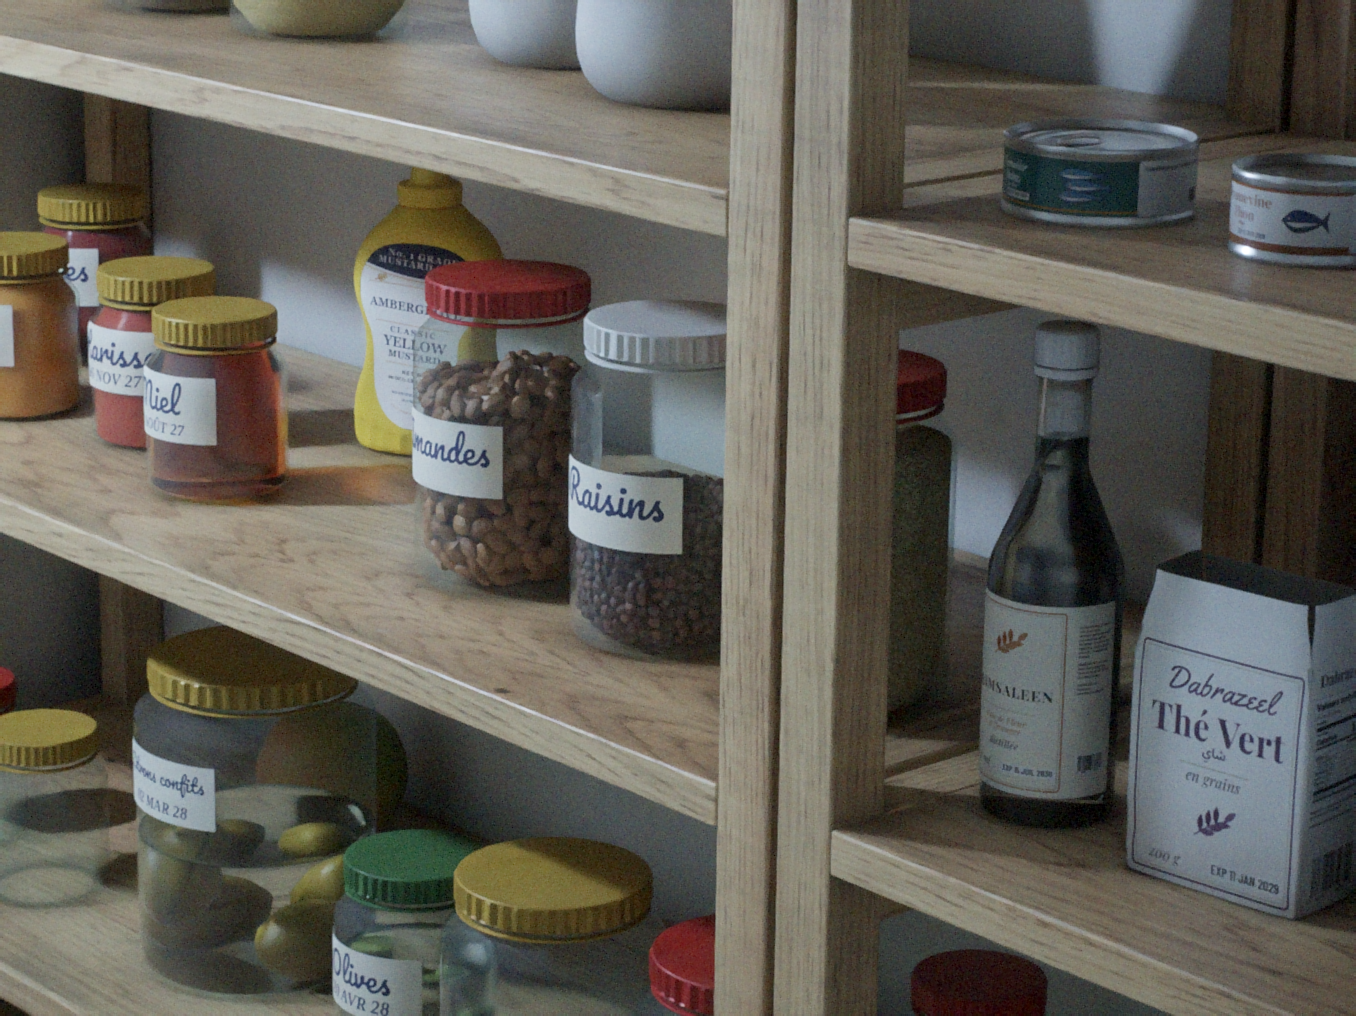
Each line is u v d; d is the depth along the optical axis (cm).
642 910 185.9
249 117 180.4
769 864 159.2
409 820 242.7
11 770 224.4
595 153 162.2
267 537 199.6
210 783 208.2
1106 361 188.9
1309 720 143.2
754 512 155.6
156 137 256.5
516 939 183.1
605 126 169.8
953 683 175.7
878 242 146.7
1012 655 153.9
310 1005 211.8
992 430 196.3
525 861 188.8
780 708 157.5
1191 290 134.2
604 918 183.3
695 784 162.0
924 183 156.8
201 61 189.0
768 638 156.3
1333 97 169.7
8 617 265.2
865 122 147.4
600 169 159.7
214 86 182.4
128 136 255.5
